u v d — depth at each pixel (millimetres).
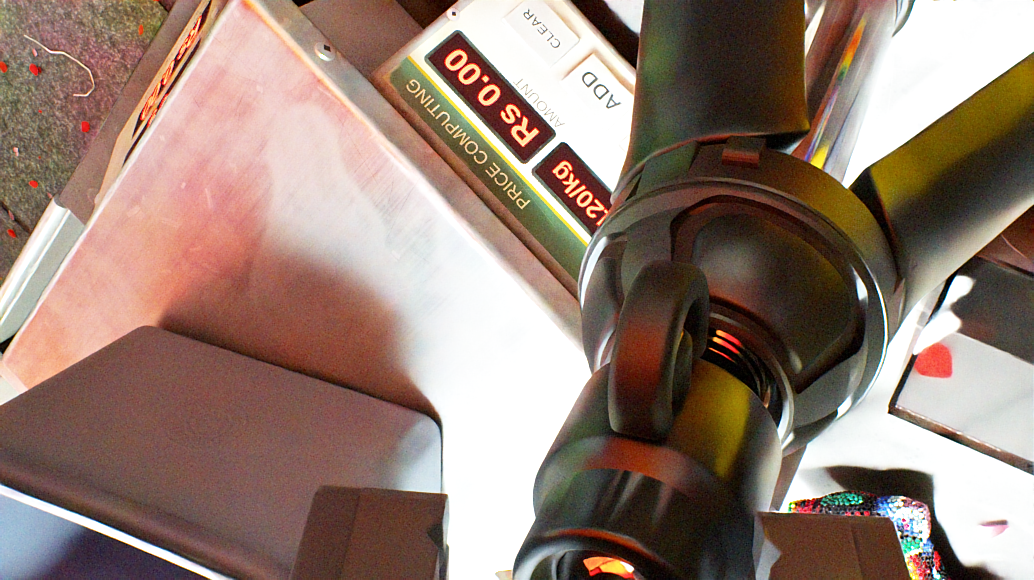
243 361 527
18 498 412
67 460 455
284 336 523
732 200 157
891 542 123
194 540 403
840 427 567
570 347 456
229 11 454
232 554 398
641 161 175
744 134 168
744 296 149
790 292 150
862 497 556
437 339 484
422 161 456
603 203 489
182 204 513
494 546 526
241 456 467
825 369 154
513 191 479
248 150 482
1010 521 550
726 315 149
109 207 535
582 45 502
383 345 499
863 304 158
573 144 491
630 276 156
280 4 456
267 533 426
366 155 456
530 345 464
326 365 520
